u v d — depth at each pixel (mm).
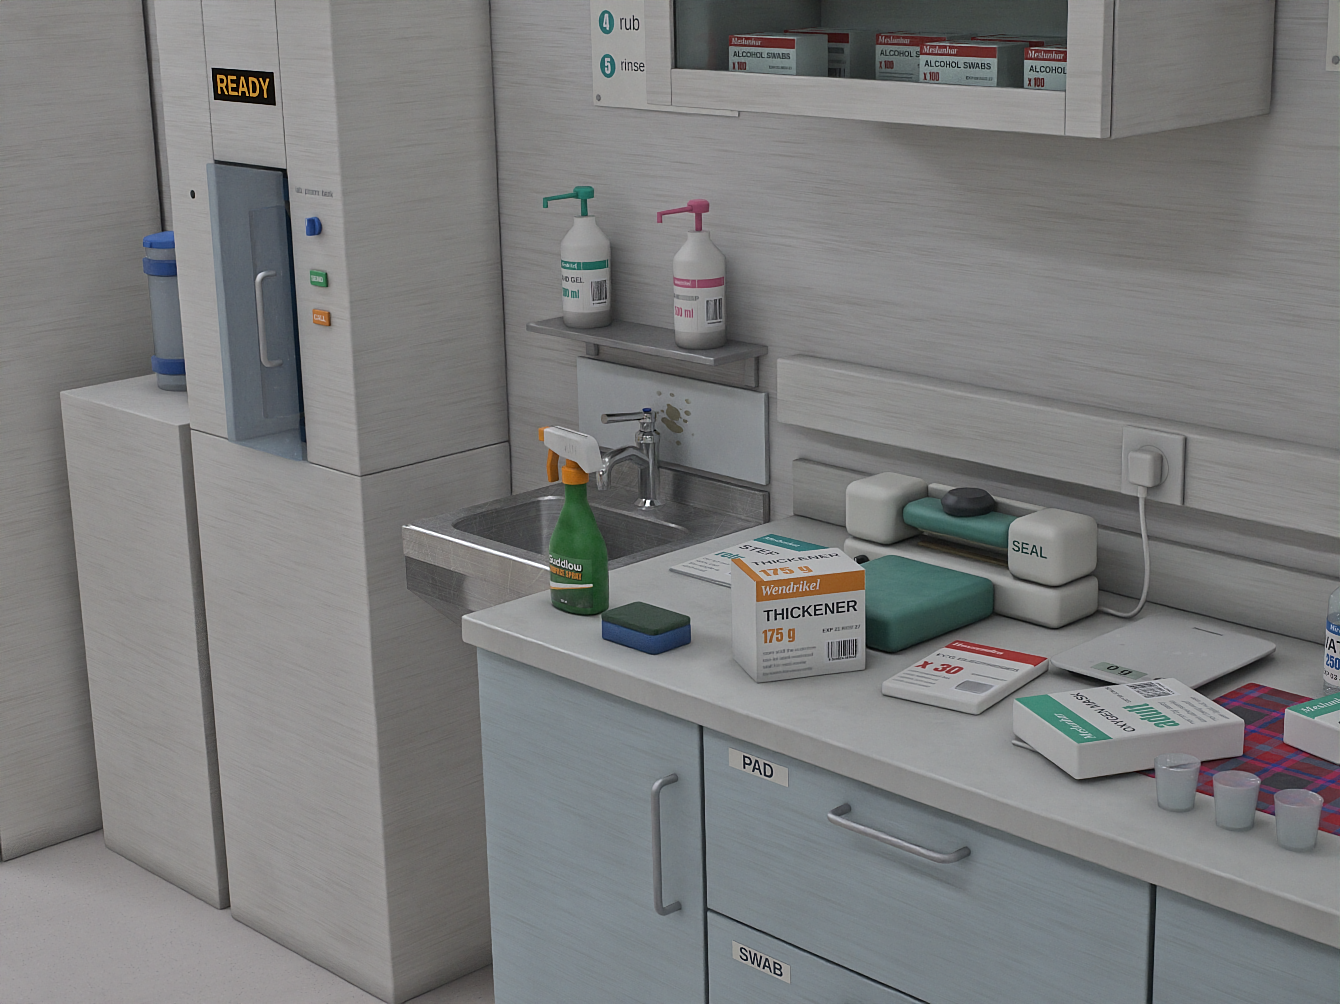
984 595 2666
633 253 3308
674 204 3223
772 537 3021
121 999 3699
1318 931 1931
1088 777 2194
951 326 2895
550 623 2712
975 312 2862
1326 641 2397
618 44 3236
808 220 3040
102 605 4099
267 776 3790
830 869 2390
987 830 2214
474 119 3442
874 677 2501
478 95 3440
